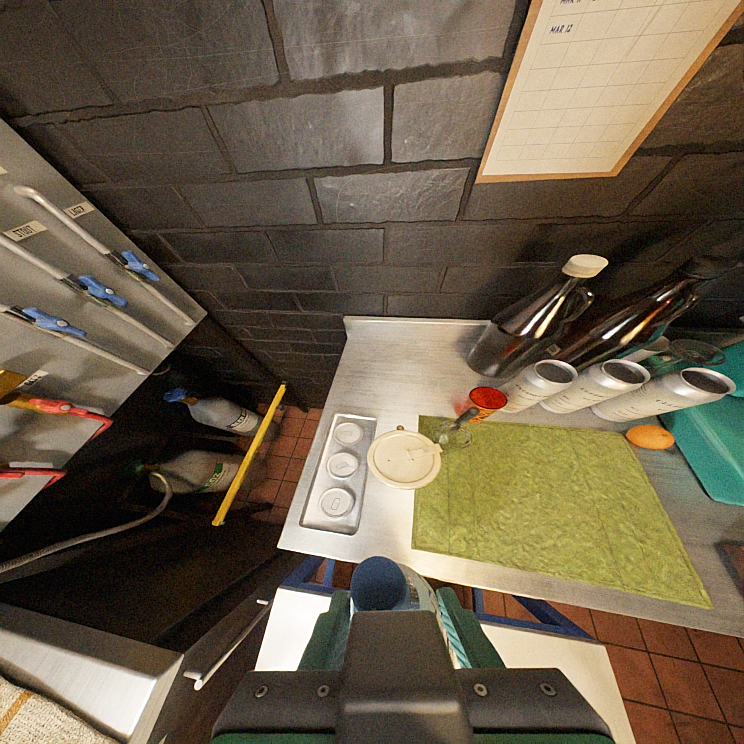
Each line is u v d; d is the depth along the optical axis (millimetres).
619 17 177
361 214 345
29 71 251
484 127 247
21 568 348
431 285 452
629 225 315
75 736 238
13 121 294
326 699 71
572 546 318
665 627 810
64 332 331
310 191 325
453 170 284
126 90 255
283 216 363
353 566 975
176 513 756
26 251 293
